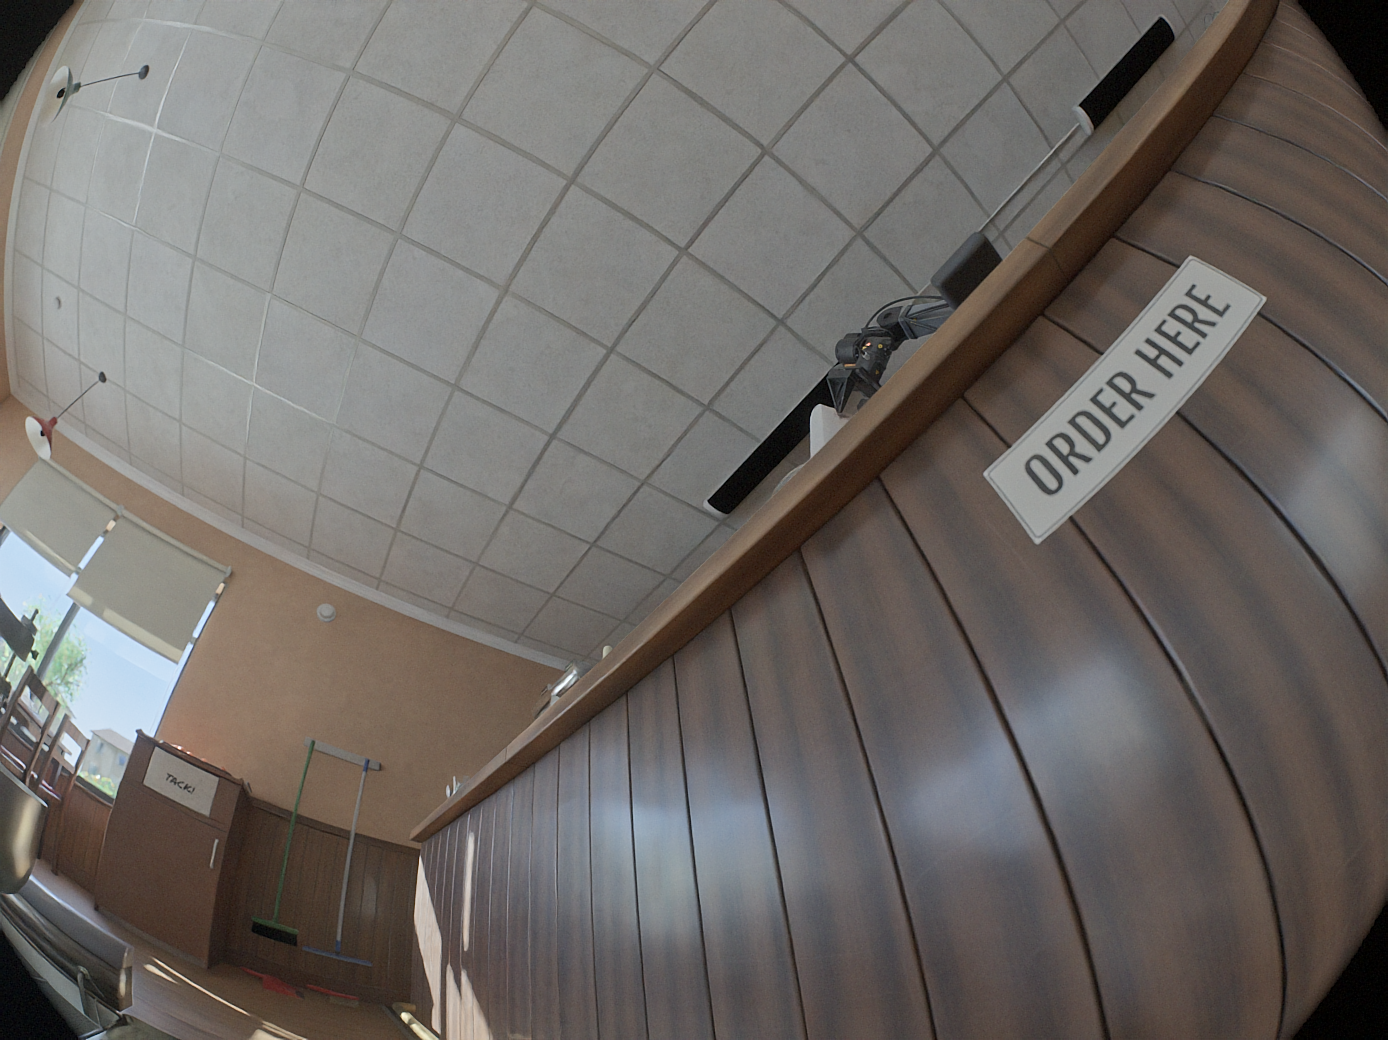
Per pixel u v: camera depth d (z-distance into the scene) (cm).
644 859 54.1
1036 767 26.0
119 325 162.0
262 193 150.5
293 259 177.0
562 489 291.2
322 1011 103.6
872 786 36.2
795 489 53.6
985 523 37.7
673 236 202.6
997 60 140.7
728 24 138.8
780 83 157.5
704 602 62.2
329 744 245.1
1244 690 15.8
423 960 107.2
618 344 235.7
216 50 89.8
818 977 29.5
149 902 83.9
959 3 123.1
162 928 80.5
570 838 70.1
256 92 115.7
